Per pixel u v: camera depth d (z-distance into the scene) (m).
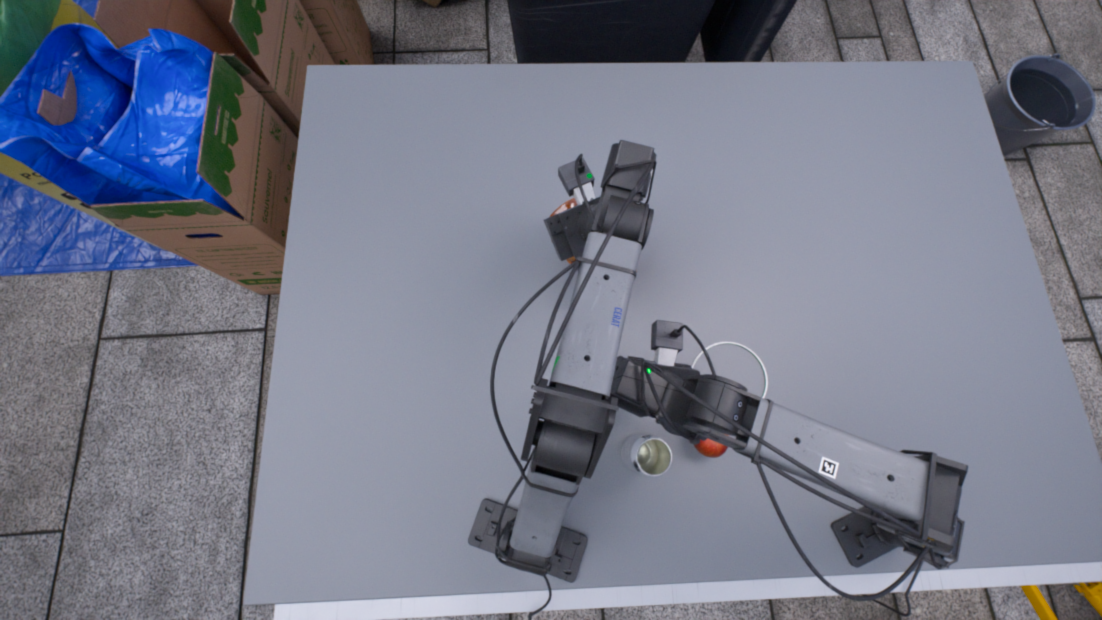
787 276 0.907
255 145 1.116
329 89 0.984
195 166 1.005
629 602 0.756
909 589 0.759
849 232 0.936
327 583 0.747
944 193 0.966
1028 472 0.826
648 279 0.897
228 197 1.003
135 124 0.958
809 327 0.882
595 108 0.992
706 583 0.766
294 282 0.873
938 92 1.031
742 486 0.804
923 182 0.971
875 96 1.023
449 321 0.863
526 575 0.758
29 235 1.616
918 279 0.914
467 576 0.755
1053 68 1.686
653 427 0.825
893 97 1.024
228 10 1.330
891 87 1.030
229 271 1.357
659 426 0.826
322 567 0.752
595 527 0.780
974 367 0.872
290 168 1.277
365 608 0.742
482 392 0.832
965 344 0.883
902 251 0.929
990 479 0.820
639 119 0.989
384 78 0.995
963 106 1.023
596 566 0.765
